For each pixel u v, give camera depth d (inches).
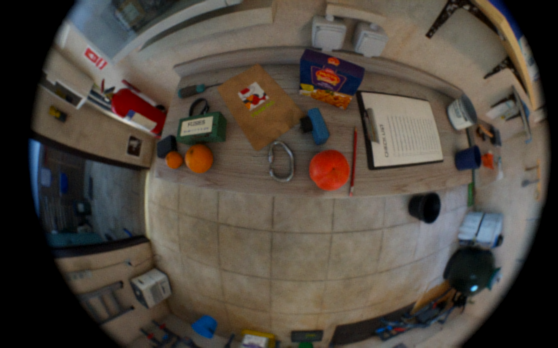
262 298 37.74
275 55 14.96
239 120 14.79
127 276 20.38
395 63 13.43
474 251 20.30
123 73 12.67
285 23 11.29
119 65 10.64
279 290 38.70
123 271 19.78
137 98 17.60
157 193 48.40
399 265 37.65
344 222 44.04
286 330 32.24
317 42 11.43
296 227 44.49
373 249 40.79
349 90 11.56
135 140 42.03
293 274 40.35
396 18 8.09
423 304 27.21
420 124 13.81
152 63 13.45
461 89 12.74
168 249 42.45
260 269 41.13
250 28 11.75
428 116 14.01
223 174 13.69
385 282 36.26
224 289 38.63
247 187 13.33
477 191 37.84
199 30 8.63
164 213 46.33
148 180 49.77
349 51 13.82
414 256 37.69
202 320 28.66
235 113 15.00
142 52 8.58
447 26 5.59
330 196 12.84
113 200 47.66
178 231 44.61
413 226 41.18
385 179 12.88
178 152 14.46
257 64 16.29
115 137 30.95
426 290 30.36
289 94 15.32
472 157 9.17
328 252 41.87
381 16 7.85
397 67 13.76
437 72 12.40
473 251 20.91
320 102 14.96
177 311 32.16
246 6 7.88
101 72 9.35
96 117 20.57
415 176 12.69
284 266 41.26
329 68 10.15
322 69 10.56
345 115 14.53
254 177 13.52
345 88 11.55
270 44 14.09
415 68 13.31
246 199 47.17
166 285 34.16
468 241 28.02
